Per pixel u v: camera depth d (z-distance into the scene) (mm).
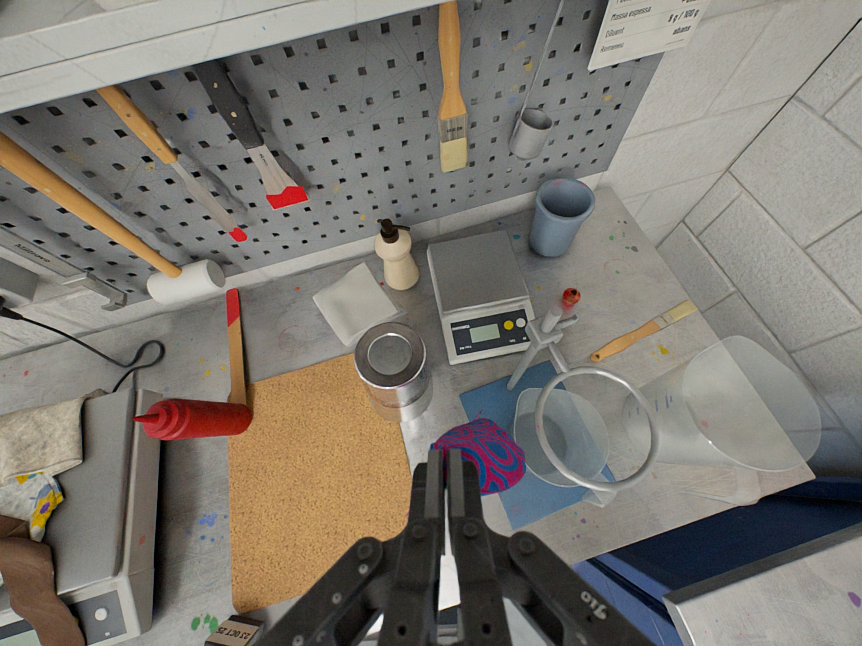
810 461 895
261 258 657
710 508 502
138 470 533
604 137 634
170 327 701
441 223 753
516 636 1137
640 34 431
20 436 519
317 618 96
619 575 788
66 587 453
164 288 550
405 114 484
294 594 492
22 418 538
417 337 436
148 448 562
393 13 201
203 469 578
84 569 460
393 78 437
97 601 464
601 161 690
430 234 776
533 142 519
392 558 115
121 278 600
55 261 479
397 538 122
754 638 439
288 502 543
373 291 695
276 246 640
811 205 734
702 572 684
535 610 110
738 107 696
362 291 697
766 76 643
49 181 374
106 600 464
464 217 758
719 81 622
